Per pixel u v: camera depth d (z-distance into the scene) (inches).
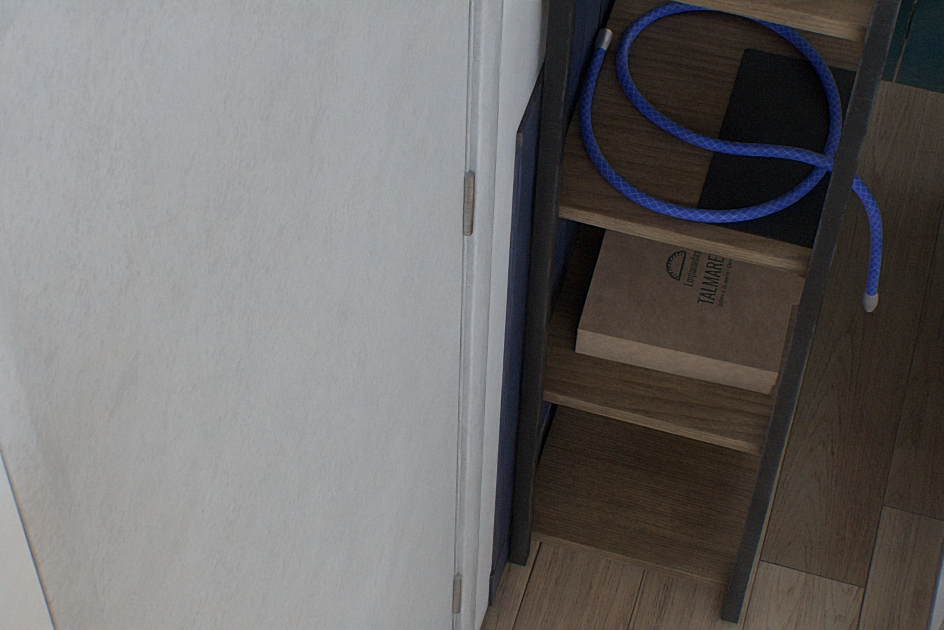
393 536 82.00
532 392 102.56
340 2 53.48
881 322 128.00
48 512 39.09
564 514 116.01
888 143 137.50
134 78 39.67
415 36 63.32
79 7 36.04
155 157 42.03
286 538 62.88
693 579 114.05
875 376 125.39
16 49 33.81
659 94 96.53
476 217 80.16
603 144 94.48
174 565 51.10
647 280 106.01
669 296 105.38
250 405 54.59
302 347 58.78
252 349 53.37
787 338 106.37
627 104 96.09
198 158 44.88
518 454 107.45
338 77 55.20
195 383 48.96
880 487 120.35
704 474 117.86
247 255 50.68
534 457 107.33
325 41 52.96
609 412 103.71
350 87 56.79
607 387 104.21
